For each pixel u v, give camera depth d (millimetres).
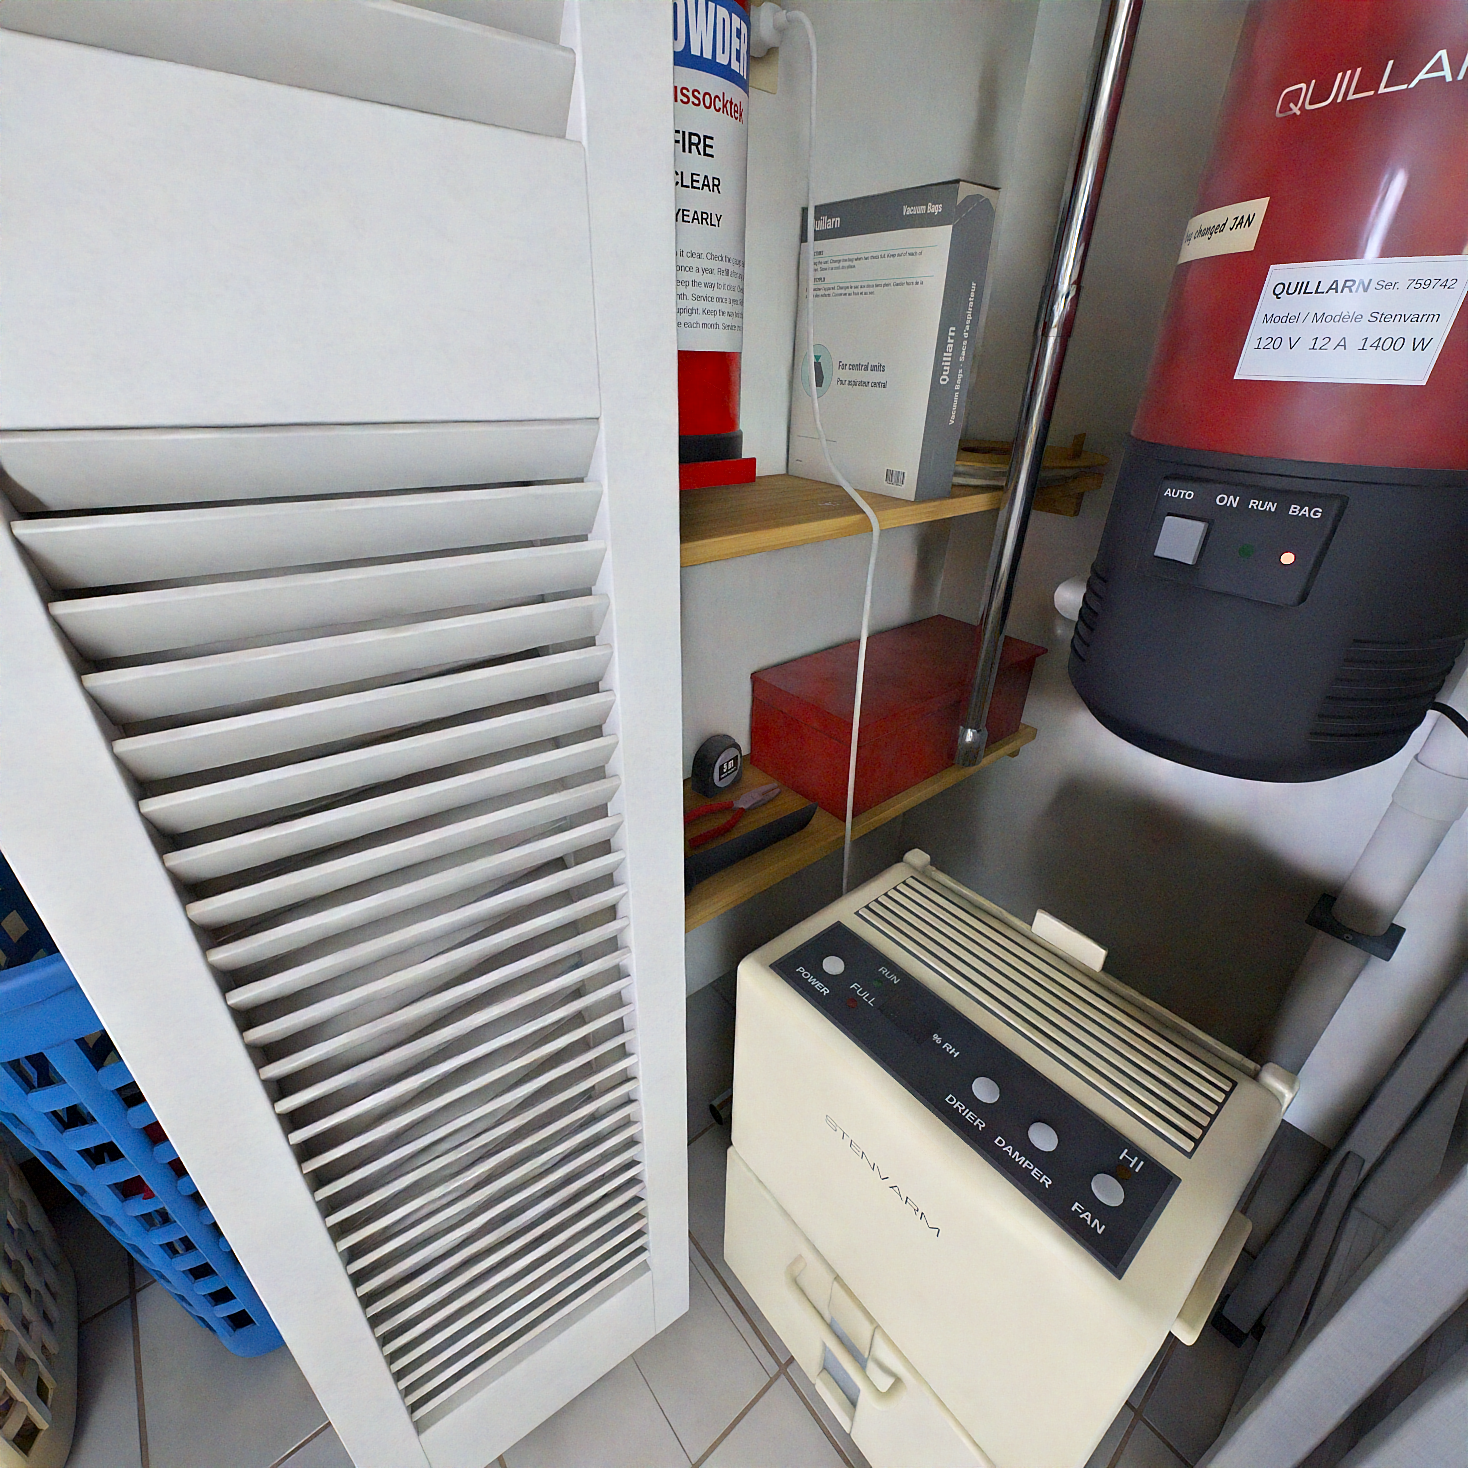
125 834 288
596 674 397
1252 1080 487
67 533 244
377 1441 548
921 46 762
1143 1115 457
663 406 340
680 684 414
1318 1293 595
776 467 853
